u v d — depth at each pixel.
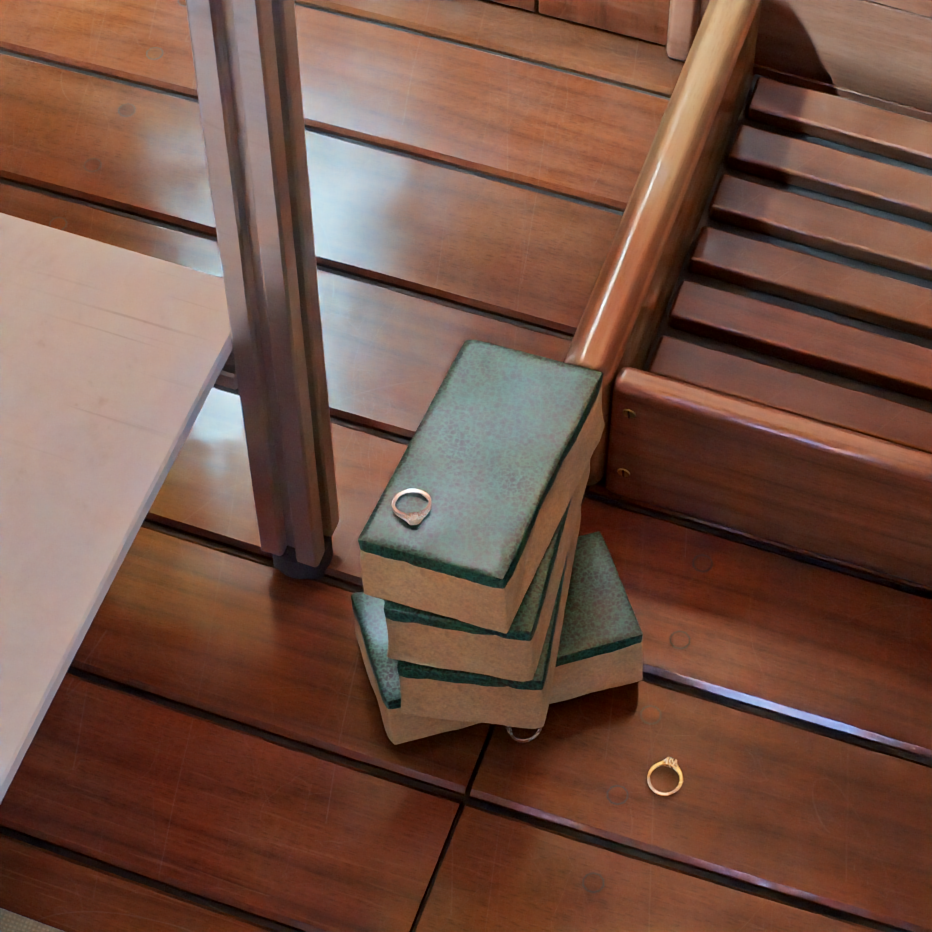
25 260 1.254
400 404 1.482
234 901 1.304
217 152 1.099
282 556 1.401
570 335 1.518
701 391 1.348
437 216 1.563
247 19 1.013
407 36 1.651
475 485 1.219
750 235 1.526
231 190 1.120
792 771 1.346
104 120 1.611
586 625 1.336
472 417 1.250
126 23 1.660
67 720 1.364
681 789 1.340
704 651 1.388
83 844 1.321
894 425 1.429
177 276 1.248
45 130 1.606
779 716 1.372
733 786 1.341
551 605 1.273
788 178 1.542
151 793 1.339
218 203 1.132
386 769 1.351
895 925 1.297
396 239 1.553
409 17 1.661
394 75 1.631
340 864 1.316
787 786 1.341
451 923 1.297
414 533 1.201
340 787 1.341
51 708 1.368
